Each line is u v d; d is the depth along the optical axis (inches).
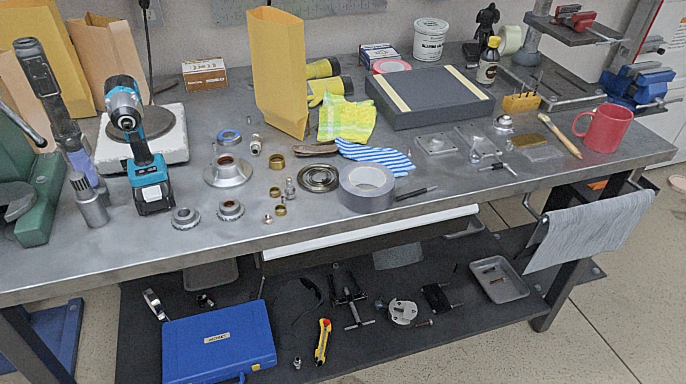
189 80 50.39
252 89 51.86
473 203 39.55
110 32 41.84
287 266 38.40
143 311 61.33
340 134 44.17
